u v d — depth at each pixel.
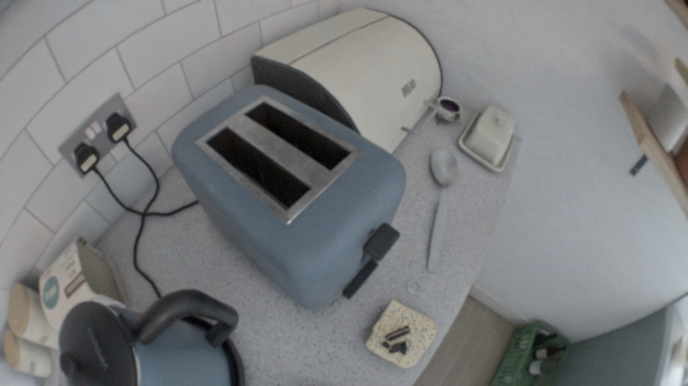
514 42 0.425
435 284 0.399
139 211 0.465
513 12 0.372
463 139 0.551
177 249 0.426
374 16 0.535
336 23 0.499
